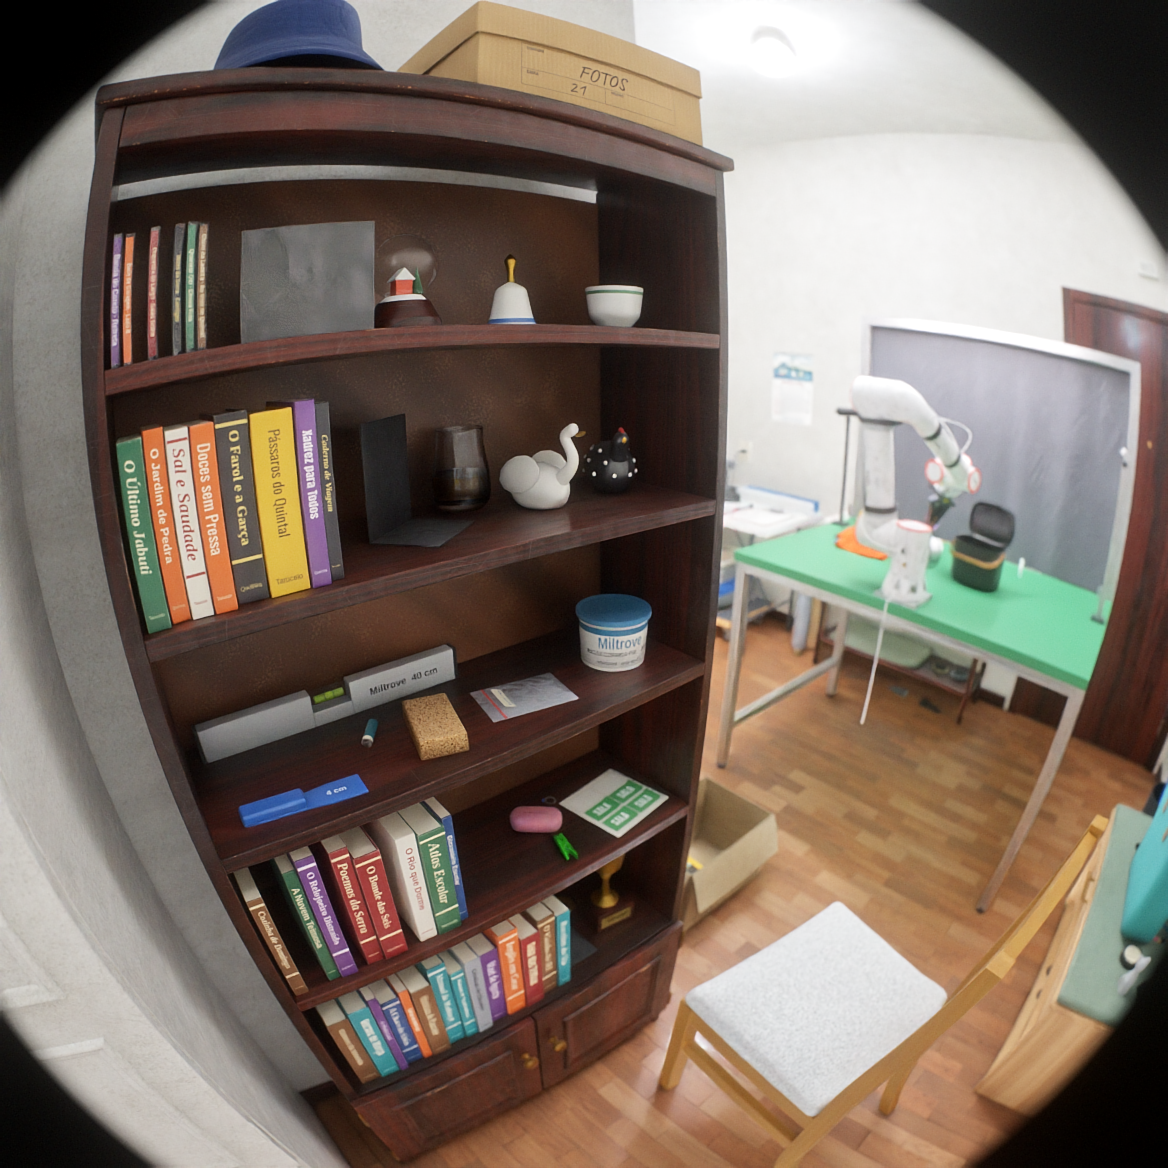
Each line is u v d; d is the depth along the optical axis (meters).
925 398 2.245
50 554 0.593
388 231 0.731
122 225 0.501
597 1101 1.179
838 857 1.954
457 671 0.968
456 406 0.887
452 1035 0.940
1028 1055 0.835
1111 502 1.654
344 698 0.867
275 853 0.616
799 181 2.816
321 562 0.587
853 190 2.589
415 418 0.852
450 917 0.835
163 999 0.462
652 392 0.952
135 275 0.541
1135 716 2.047
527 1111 1.151
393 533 0.756
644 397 0.968
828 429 3.244
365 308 0.580
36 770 0.376
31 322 0.484
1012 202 1.912
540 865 0.981
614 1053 1.322
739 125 2.625
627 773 1.213
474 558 0.682
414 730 0.784
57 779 0.439
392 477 0.758
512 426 0.956
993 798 2.100
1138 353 1.673
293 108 0.396
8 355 0.446
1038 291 2.010
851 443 3.153
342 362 0.760
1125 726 2.102
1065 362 1.665
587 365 1.009
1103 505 1.691
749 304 3.393
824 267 2.923
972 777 2.253
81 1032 0.322
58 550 0.600
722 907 1.804
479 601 1.012
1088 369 1.588
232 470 0.511
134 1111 0.361
